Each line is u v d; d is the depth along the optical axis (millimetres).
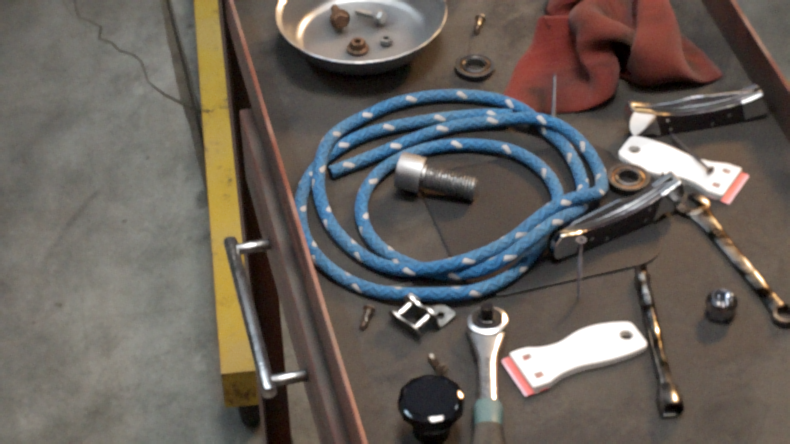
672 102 1612
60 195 2855
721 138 1620
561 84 1674
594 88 1654
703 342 1442
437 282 1500
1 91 3048
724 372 1419
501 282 1482
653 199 1527
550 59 1702
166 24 3168
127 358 2598
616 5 1701
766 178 1580
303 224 1540
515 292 1486
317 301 1436
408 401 1359
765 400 1396
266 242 1612
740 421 1382
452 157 1612
